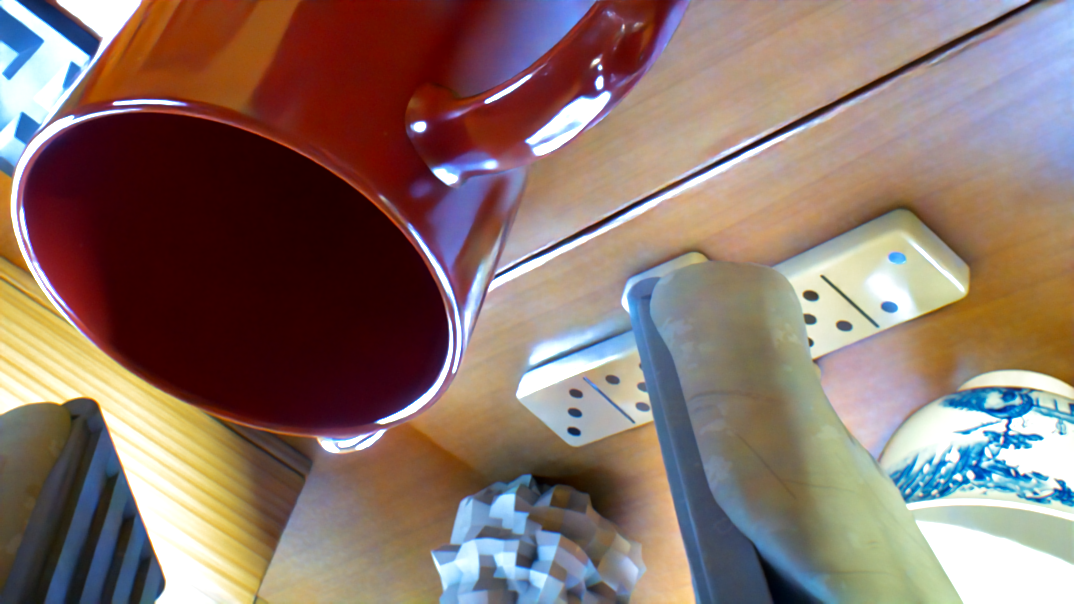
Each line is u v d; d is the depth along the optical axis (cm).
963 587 38.4
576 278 40.1
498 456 45.8
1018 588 38.3
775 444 11.3
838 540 10.5
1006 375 37.5
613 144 36.8
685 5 26.3
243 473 47.1
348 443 35.0
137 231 31.4
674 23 26.0
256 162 34.2
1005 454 33.9
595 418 42.1
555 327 41.5
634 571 44.0
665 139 36.3
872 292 36.2
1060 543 38.4
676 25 26.1
